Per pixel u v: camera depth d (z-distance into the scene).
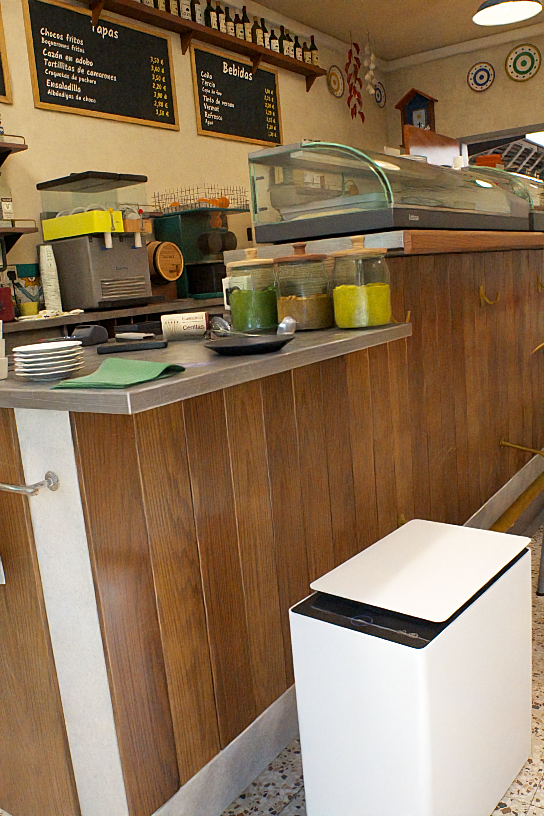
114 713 1.105
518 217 2.527
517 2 3.086
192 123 4.591
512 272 2.730
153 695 1.166
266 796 1.361
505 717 1.268
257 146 5.181
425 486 2.086
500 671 1.234
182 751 1.232
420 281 2.002
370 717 1.089
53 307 3.401
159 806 1.186
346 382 1.674
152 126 4.279
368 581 1.204
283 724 1.490
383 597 1.140
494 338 2.572
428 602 1.109
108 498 1.072
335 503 1.647
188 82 4.544
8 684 1.254
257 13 5.007
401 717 1.049
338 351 1.351
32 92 3.578
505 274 2.657
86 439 1.033
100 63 3.927
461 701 1.114
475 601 1.137
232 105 4.907
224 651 1.320
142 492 1.133
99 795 1.178
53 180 3.414
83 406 0.964
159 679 1.177
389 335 1.530
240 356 1.216
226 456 1.305
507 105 6.250
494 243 2.100
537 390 3.091
